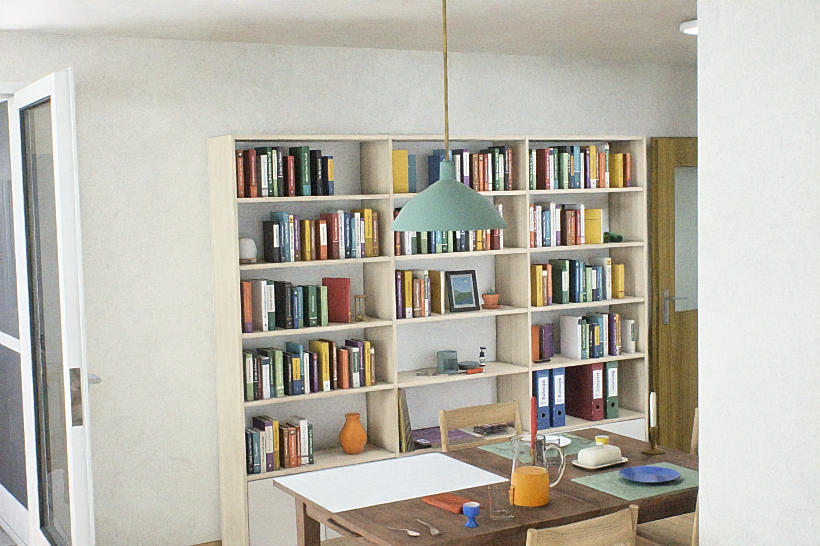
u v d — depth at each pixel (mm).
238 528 5164
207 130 5240
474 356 6032
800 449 2708
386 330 5480
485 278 6039
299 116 5469
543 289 5898
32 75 4834
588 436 4374
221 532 5387
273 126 5404
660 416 6572
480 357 5904
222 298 5170
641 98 6545
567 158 5925
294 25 4783
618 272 6161
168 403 5219
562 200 6269
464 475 3827
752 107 2776
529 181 5817
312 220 5313
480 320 6038
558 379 5952
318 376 5331
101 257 5026
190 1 4111
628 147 6255
